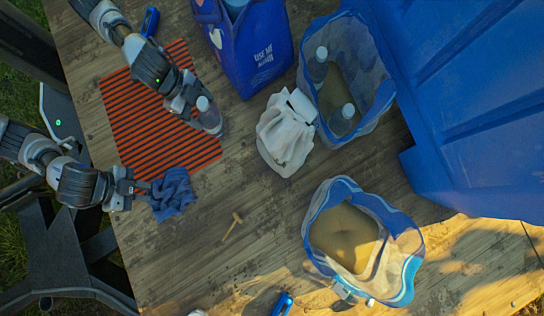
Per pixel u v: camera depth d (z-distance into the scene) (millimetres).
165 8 928
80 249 907
